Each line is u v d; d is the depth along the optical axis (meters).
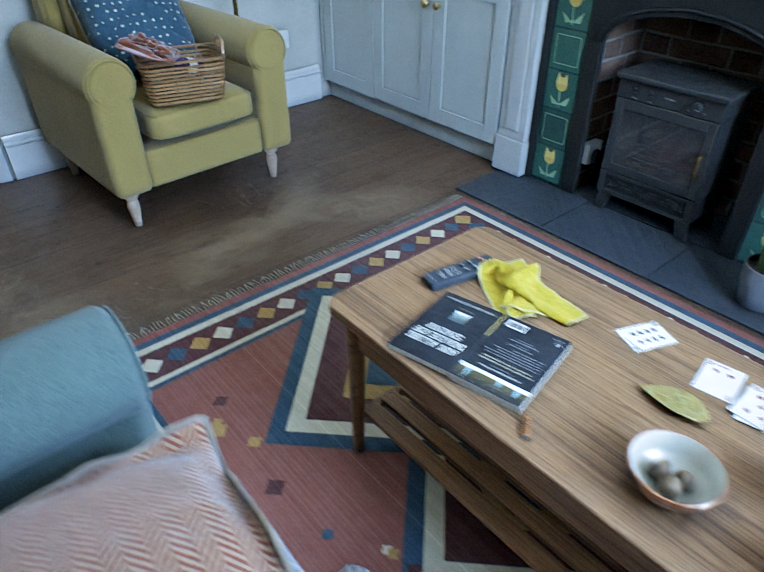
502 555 1.244
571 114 2.389
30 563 0.612
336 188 2.603
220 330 1.832
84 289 2.018
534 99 2.485
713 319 1.857
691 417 0.943
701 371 1.036
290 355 1.739
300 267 2.108
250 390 1.628
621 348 1.087
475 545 1.262
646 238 2.238
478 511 1.163
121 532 0.642
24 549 0.629
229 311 1.907
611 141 2.265
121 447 0.927
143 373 0.876
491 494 1.197
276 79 2.409
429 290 1.234
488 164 2.787
